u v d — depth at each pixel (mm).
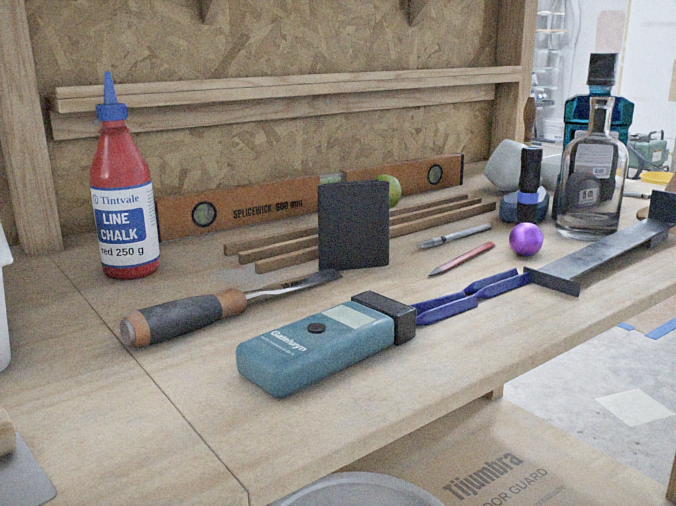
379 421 432
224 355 527
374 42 1111
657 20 5927
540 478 1249
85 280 698
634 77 6235
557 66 6887
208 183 983
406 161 1061
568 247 793
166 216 823
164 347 541
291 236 823
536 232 741
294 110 1024
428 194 1078
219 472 382
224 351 533
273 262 717
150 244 700
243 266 738
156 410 447
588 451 1343
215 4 879
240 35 950
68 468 385
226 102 946
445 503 1185
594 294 645
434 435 1408
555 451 1331
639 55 6145
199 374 496
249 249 789
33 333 569
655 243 793
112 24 831
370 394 466
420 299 638
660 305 2597
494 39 1303
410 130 1223
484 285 656
